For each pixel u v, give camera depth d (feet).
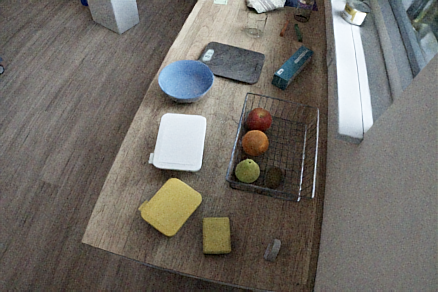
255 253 2.170
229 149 2.634
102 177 5.436
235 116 2.829
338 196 2.154
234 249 2.176
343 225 1.908
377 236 1.413
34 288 4.210
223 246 2.058
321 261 2.104
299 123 2.851
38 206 4.978
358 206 1.757
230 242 2.092
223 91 2.984
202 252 2.144
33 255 4.493
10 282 4.211
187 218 2.085
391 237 1.275
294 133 2.783
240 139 2.670
